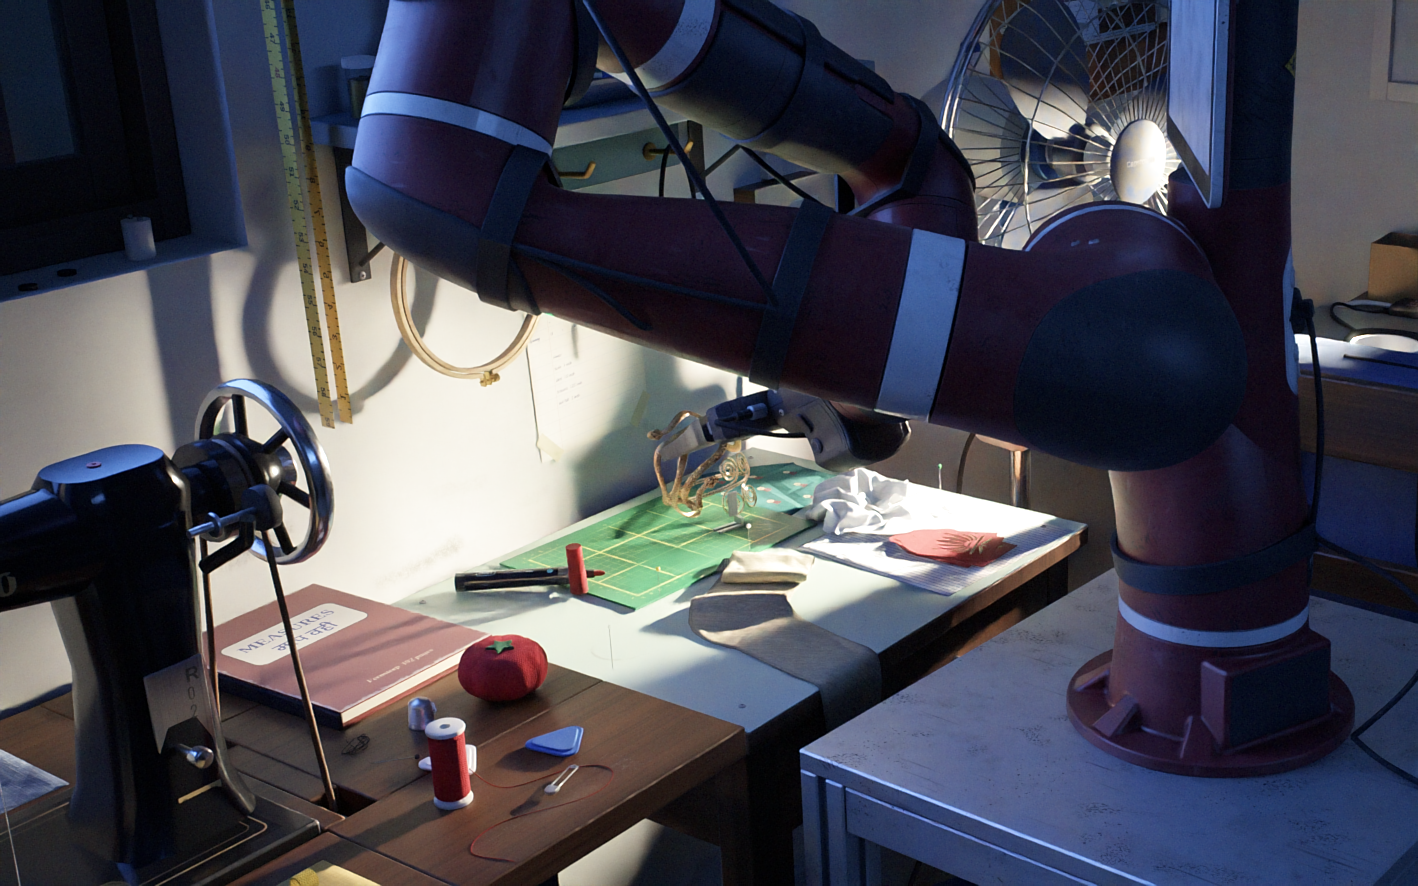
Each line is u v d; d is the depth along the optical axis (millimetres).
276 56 1429
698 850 2114
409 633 1460
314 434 1201
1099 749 1327
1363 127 2520
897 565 1716
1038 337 1034
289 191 1469
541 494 1804
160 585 1145
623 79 1160
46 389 1366
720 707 1458
